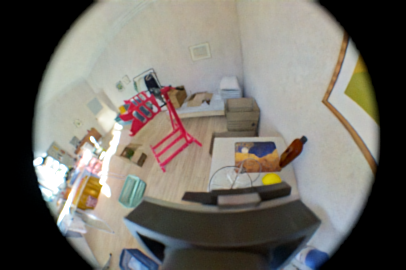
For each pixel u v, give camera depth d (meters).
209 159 1.593
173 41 1.549
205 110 2.021
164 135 2.281
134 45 1.531
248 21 0.650
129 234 0.814
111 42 1.296
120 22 0.892
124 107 3.027
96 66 1.796
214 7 0.906
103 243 0.563
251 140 0.567
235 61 1.783
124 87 2.627
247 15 0.594
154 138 2.298
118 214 1.052
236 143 0.577
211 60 1.863
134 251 0.613
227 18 1.063
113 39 1.243
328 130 0.178
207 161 1.576
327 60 0.115
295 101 0.369
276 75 0.517
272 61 0.514
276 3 0.164
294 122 0.401
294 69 0.310
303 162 0.315
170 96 1.976
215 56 1.774
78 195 0.514
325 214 0.117
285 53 0.333
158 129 2.524
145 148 2.123
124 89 2.697
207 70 2.074
